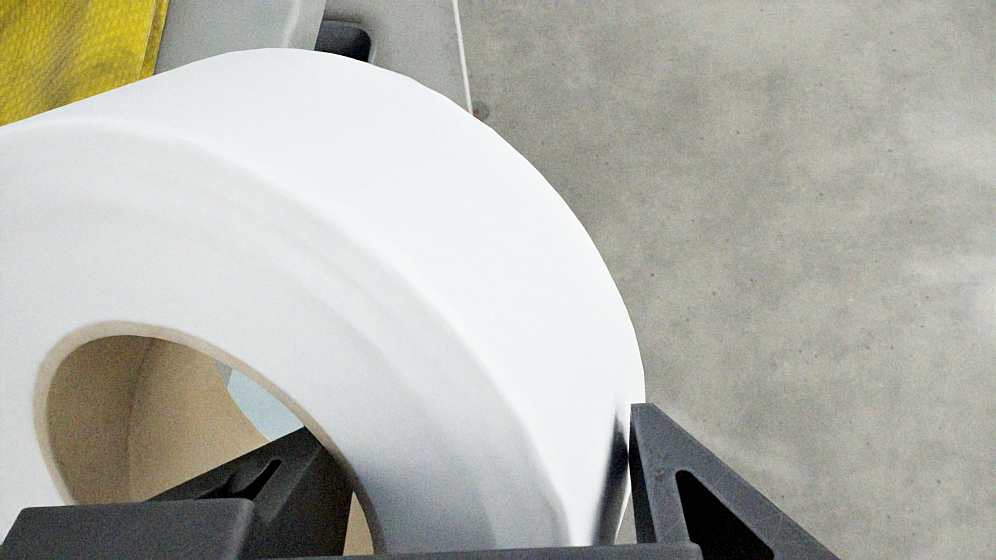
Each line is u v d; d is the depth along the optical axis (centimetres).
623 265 123.6
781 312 119.4
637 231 125.7
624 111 134.1
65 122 12.0
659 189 128.3
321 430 13.1
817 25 138.6
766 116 132.3
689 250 124.0
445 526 13.0
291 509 11.5
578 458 12.5
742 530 12.2
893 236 123.0
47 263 13.7
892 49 135.9
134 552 9.5
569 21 141.8
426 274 11.2
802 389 114.9
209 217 11.8
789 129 131.1
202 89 13.2
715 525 12.8
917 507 108.0
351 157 12.2
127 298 13.4
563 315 13.4
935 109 131.0
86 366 16.4
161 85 13.6
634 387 15.7
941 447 110.8
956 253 121.4
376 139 12.9
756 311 119.7
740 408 114.3
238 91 13.2
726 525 12.5
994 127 129.2
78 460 17.2
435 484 12.7
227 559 9.4
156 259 12.7
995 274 119.8
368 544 18.8
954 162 127.2
